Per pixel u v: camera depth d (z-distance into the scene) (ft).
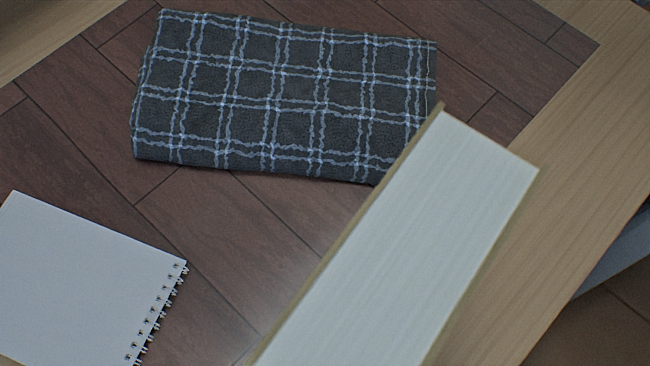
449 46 1.687
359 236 0.679
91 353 1.275
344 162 1.447
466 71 1.649
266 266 1.392
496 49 1.684
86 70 1.636
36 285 1.345
